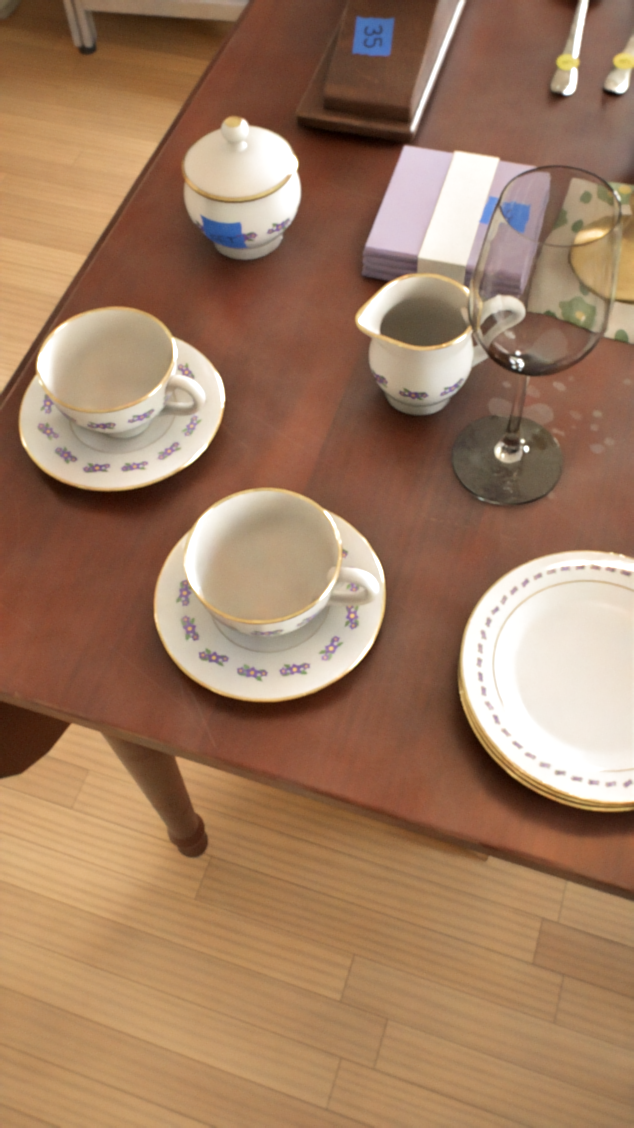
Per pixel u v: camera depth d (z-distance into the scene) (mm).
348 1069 1179
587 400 714
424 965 1234
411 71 837
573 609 607
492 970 1229
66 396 688
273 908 1275
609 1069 1170
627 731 566
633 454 689
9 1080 1185
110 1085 1178
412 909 1268
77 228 1933
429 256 750
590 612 605
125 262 801
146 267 798
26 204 1973
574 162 845
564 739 565
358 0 853
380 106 839
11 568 659
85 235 1922
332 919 1266
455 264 746
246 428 712
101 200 1972
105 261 803
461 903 1270
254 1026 1206
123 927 1269
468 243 756
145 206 835
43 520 677
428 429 706
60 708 608
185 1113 1161
